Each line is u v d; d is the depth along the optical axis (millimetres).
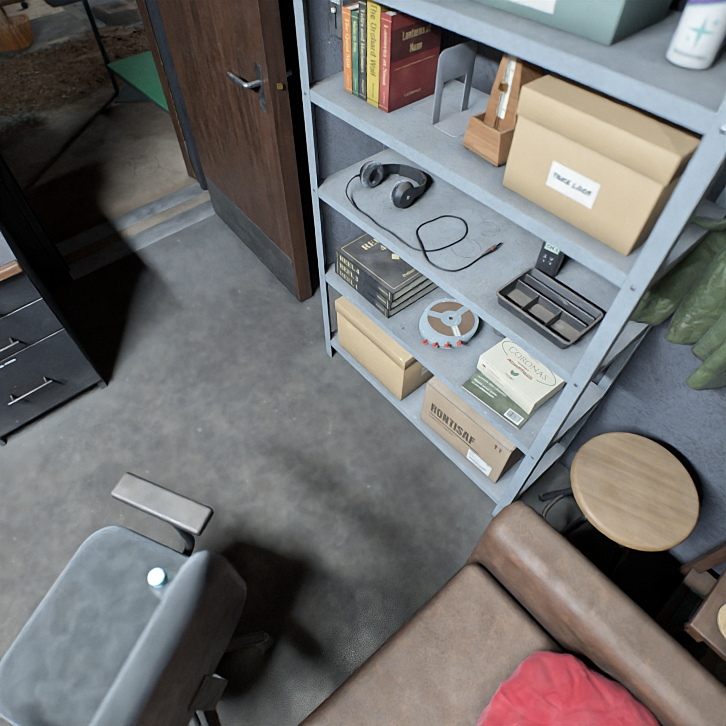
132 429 1994
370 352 1901
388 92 1163
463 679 1122
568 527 1435
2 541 1717
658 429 1428
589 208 888
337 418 2020
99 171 3140
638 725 974
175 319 2354
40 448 1942
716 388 1100
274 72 1570
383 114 1200
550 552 1130
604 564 1661
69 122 3547
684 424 1346
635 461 1302
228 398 2082
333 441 1957
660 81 675
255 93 1693
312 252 2626
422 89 1228
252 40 1529
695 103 636
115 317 2366
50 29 4728
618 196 832
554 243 939
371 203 1475
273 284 2492
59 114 3627
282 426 1999
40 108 3690
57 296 2457
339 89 1284
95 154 3267
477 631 1183
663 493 1246
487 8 849
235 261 2599
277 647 1521
